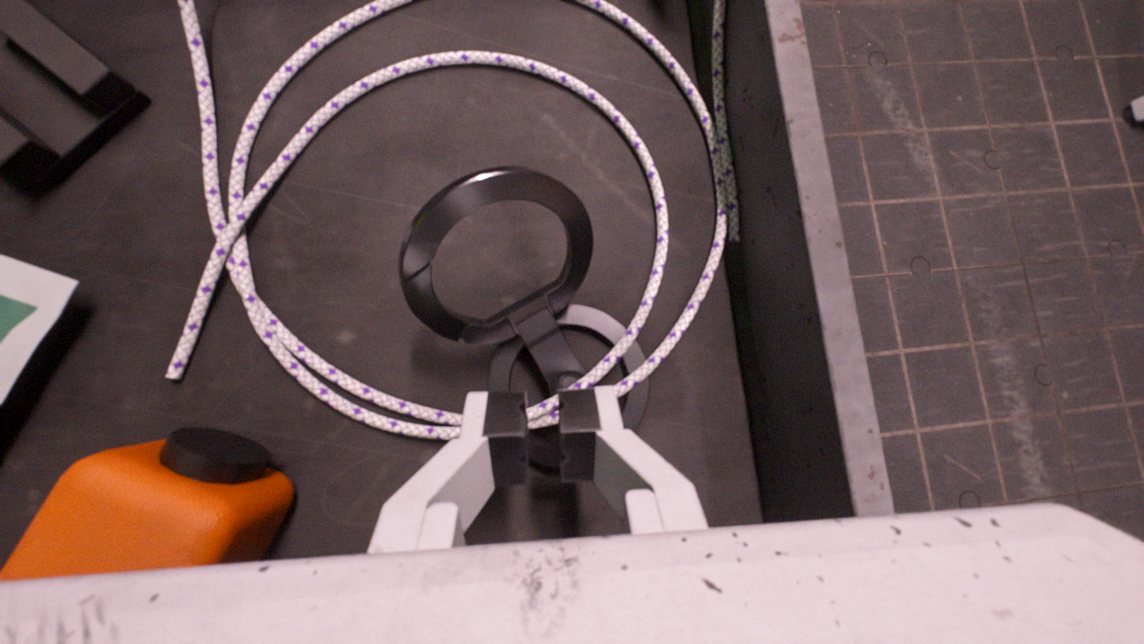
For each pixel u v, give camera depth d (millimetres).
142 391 142
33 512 135
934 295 962
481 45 170
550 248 161
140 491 104
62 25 157
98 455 107
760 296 156
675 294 163
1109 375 972
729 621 59
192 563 103
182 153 154
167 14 161
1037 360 962
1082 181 1037
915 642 57
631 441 97
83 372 142
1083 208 1027
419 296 115
